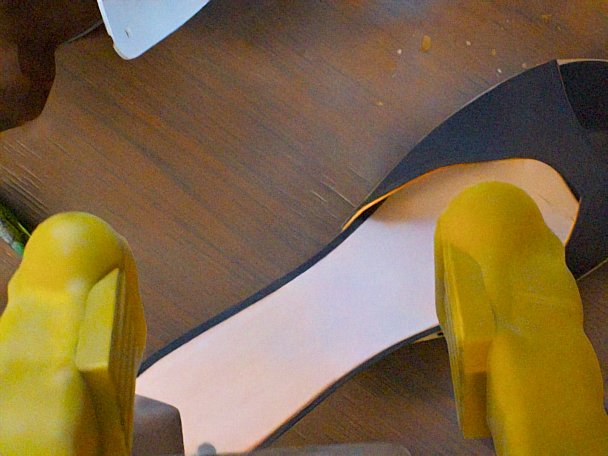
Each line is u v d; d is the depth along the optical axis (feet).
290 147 1.754
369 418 1.746
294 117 1.752
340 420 1.752
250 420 1.569
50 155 1.800
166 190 1.778
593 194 1.586
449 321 0.822
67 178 1.797
